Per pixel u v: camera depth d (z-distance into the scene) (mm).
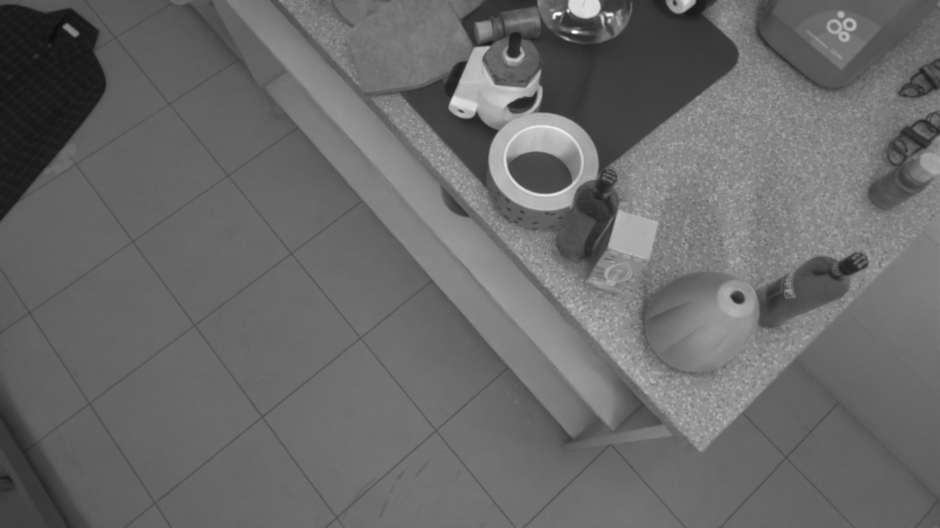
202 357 1487
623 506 1394
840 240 637
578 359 996
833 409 1471
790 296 530
